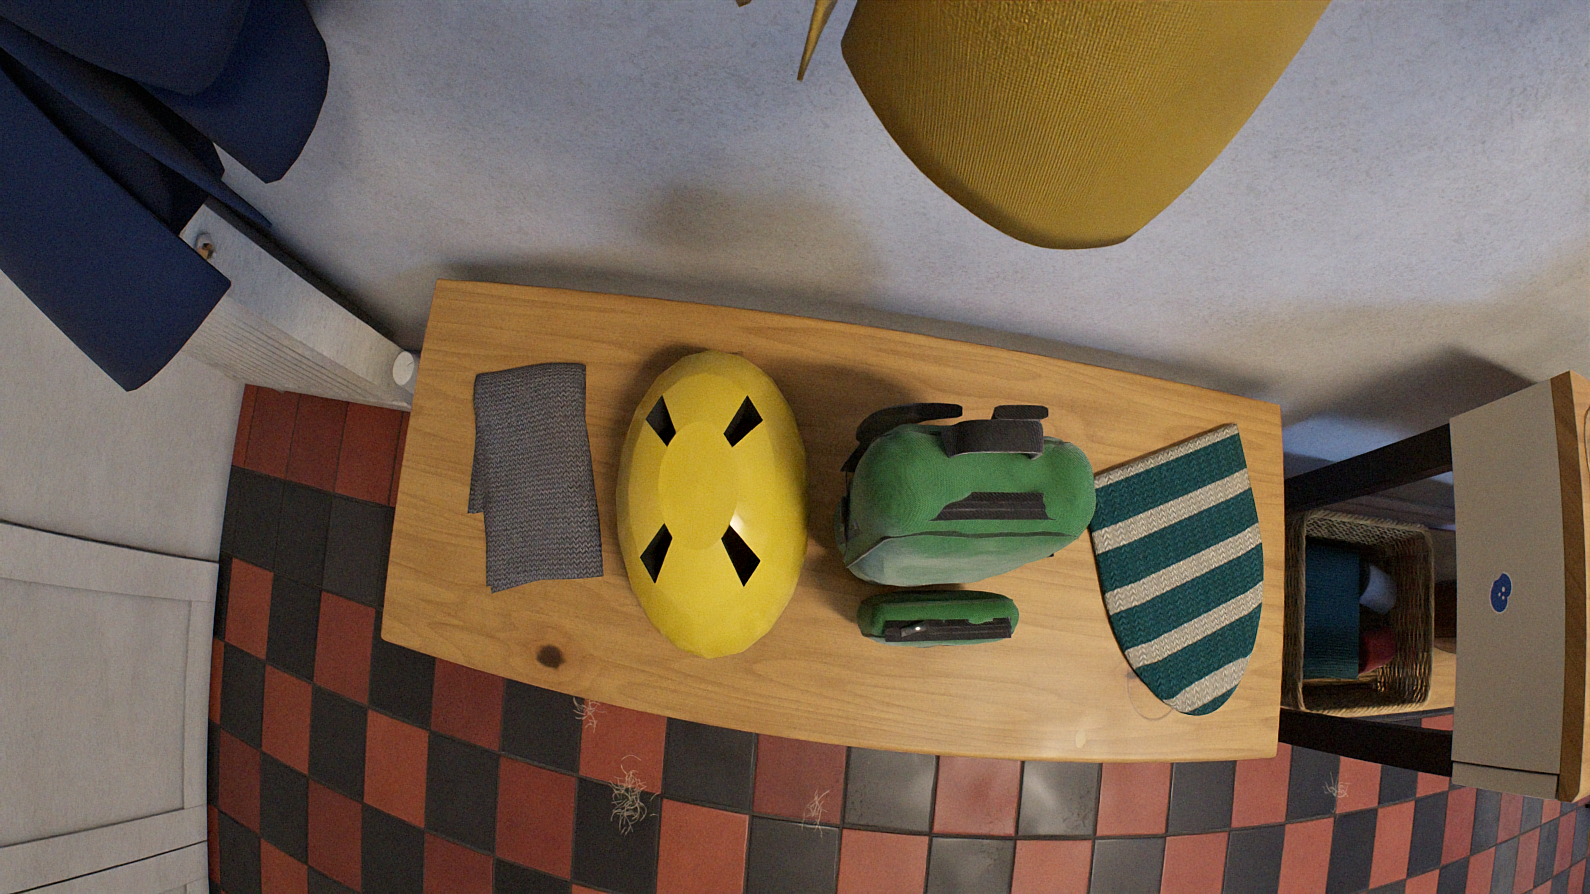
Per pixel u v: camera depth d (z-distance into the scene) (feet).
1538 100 0.630
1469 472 1.411
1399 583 2.693
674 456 1.530
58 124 0.418
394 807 3.103
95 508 2.173
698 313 2.013
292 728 3.134
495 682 3.259
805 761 3.253
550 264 2.032
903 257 1.745
